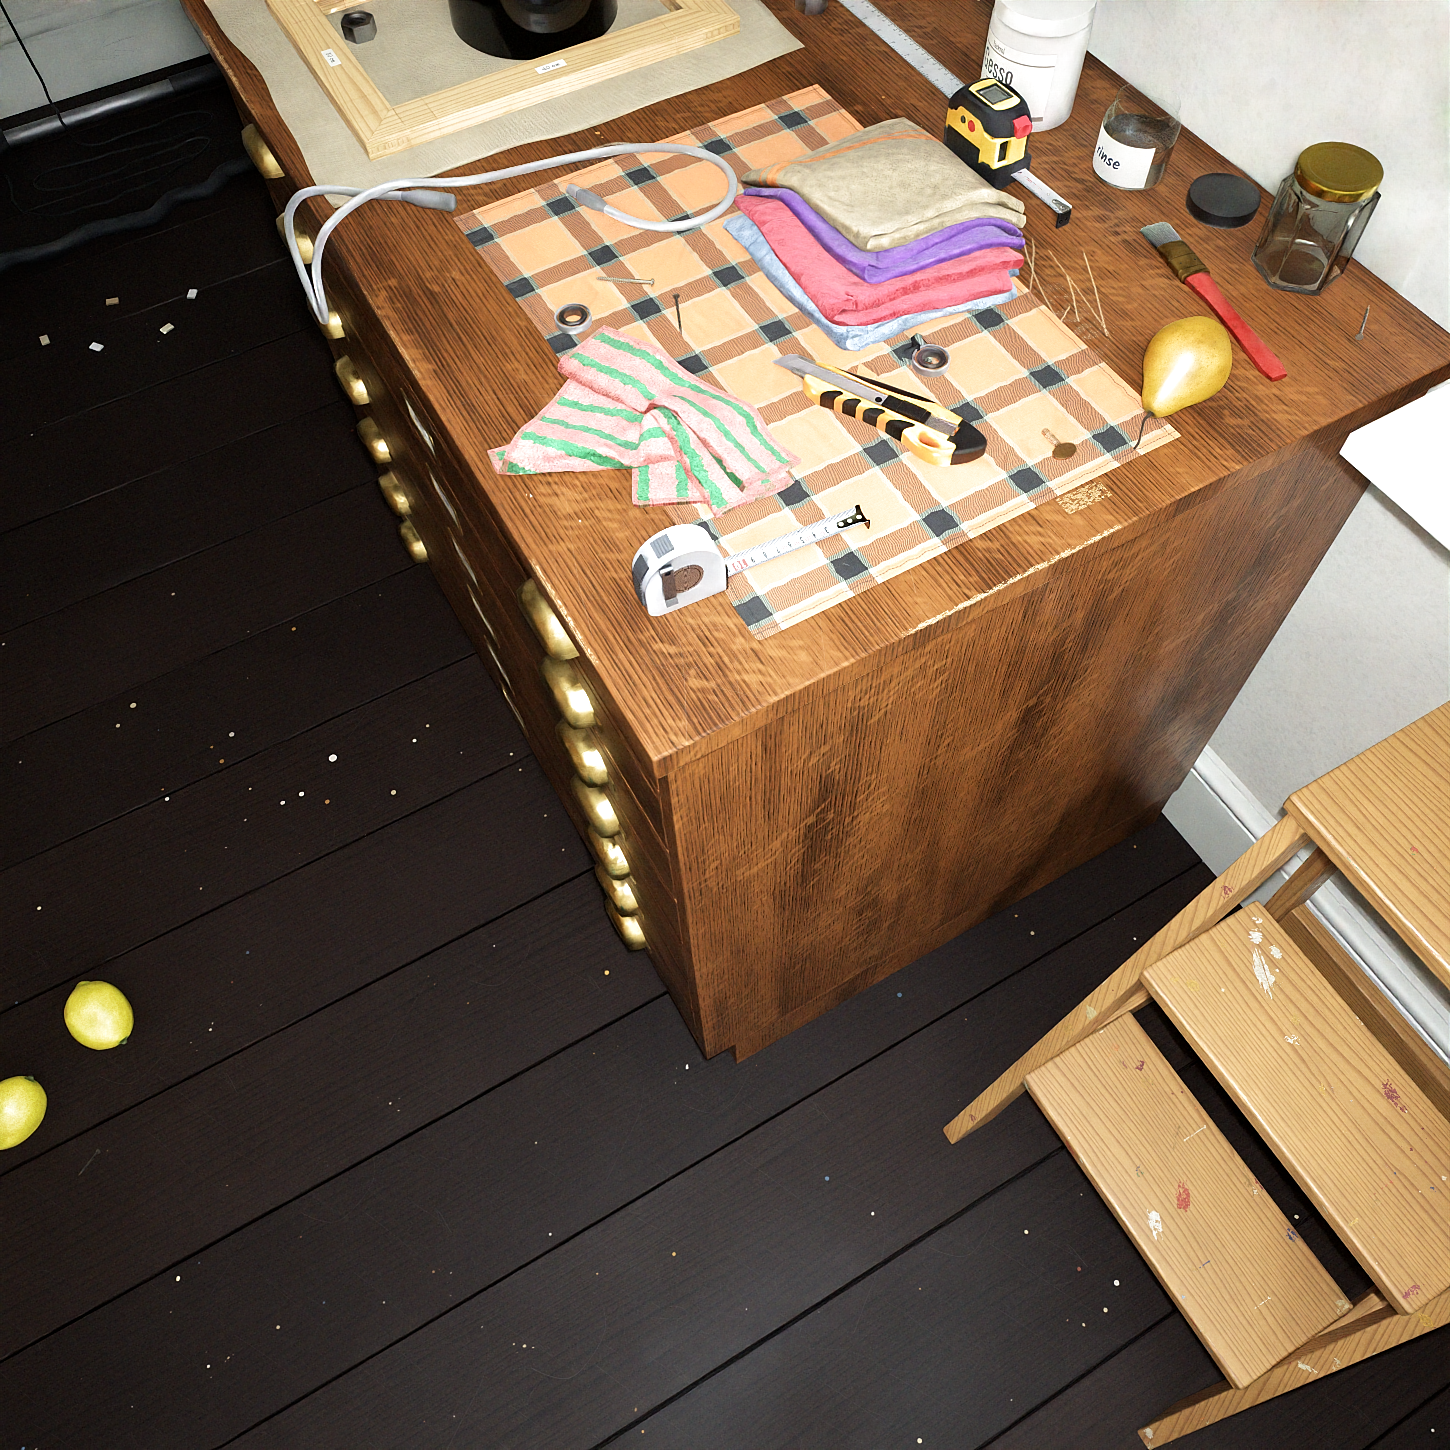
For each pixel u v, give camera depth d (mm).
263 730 1866
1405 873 1030
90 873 1750
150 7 2671
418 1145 1546
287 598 1995
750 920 1195
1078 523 911
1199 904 1179
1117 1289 1444
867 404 954
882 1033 1606
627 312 1039
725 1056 1595
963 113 1088
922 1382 1399
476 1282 1463
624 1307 1446
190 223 2490
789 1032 1603
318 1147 1548
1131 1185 1304
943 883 1440
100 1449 1383
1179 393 932
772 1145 1536
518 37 1210
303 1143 1551
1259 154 1130
